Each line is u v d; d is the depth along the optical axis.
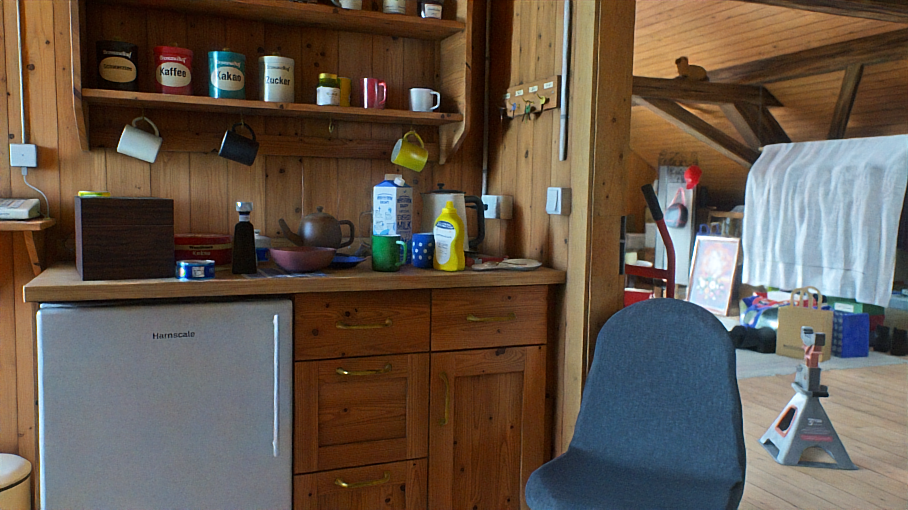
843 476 2.954
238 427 1.737
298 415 1.805
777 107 6.983
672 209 7.602
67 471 1.606
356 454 1.872
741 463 1.672
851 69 5.724
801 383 3.182
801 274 5.850
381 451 1.898
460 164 2.506
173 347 1.666
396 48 2.385
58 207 2.055
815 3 3.261
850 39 5.645
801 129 7.131
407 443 1.923
